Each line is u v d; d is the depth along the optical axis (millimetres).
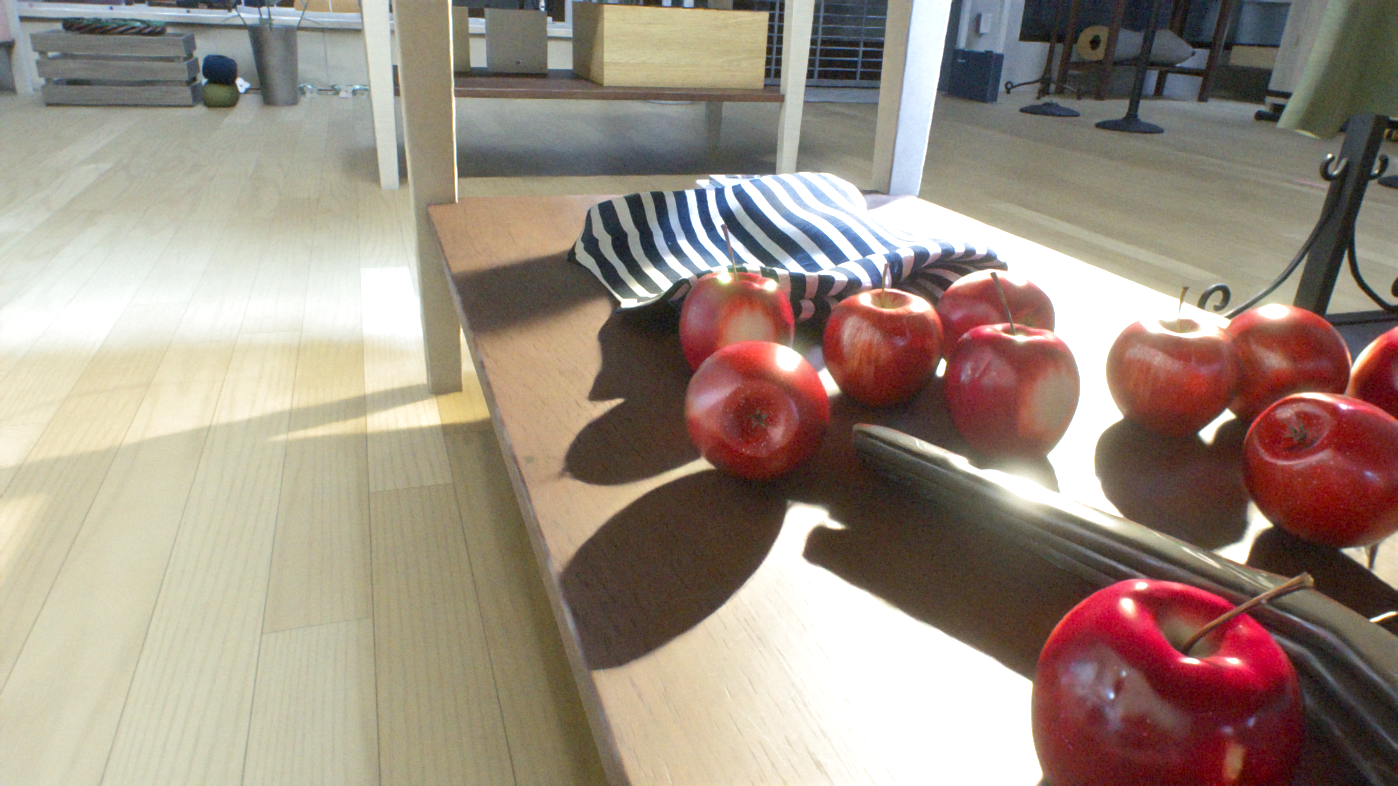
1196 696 259
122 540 837
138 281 1519
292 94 3587
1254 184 3027
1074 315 803
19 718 635
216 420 1068
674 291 665
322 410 1107
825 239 814
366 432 1060
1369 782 313
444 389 1170
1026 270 934
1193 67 6454
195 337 1303
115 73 3267
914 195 1282
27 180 2161
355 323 1389
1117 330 770
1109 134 4101
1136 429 587
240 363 1226
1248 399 577
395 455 1012
